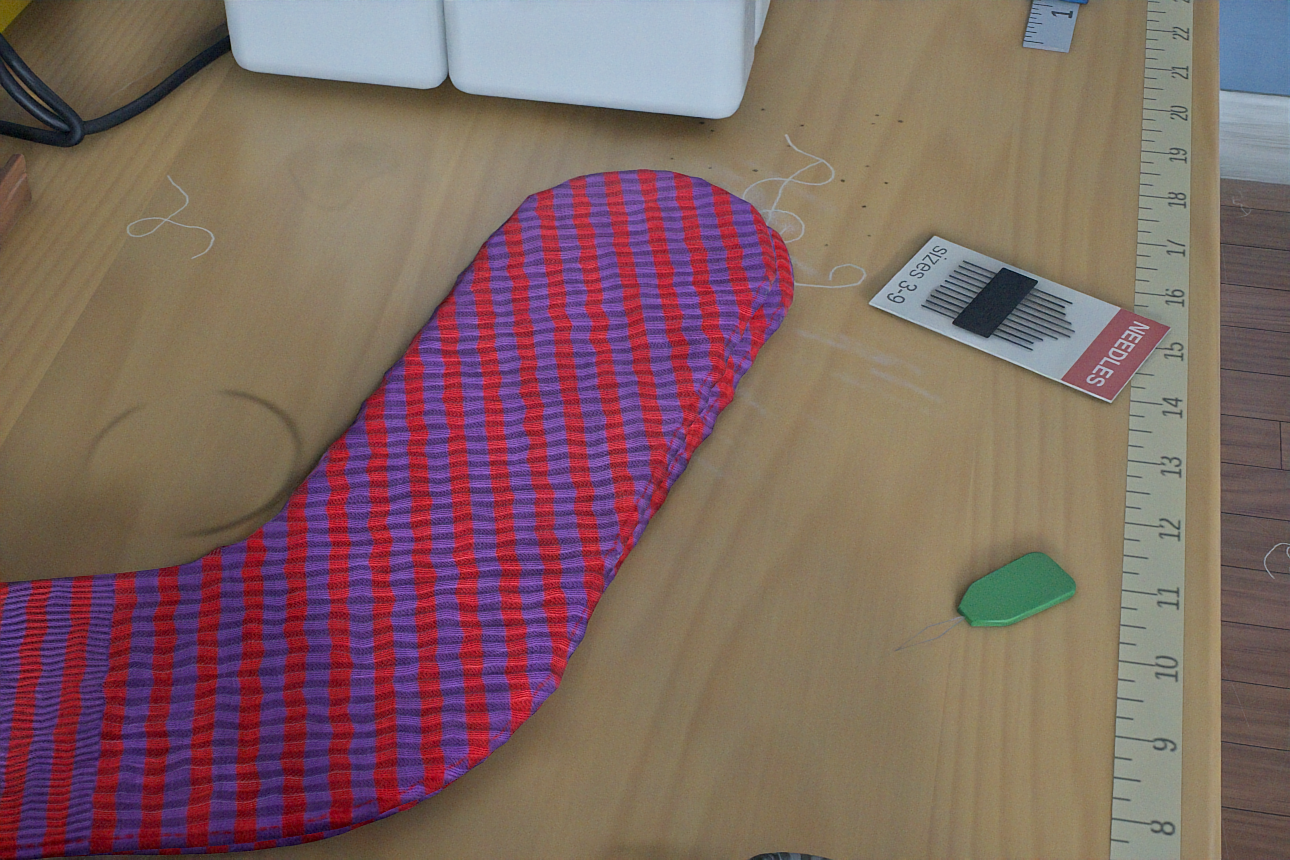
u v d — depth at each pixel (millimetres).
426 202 706
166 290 673
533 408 616
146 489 607
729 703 548
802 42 775
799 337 654
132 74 763
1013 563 580
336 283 675
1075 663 557
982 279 671
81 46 776
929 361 645
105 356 650
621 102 726
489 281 659
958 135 731
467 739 526
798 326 658
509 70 725
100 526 596
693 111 723
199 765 521
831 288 671
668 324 642
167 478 610
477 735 527
